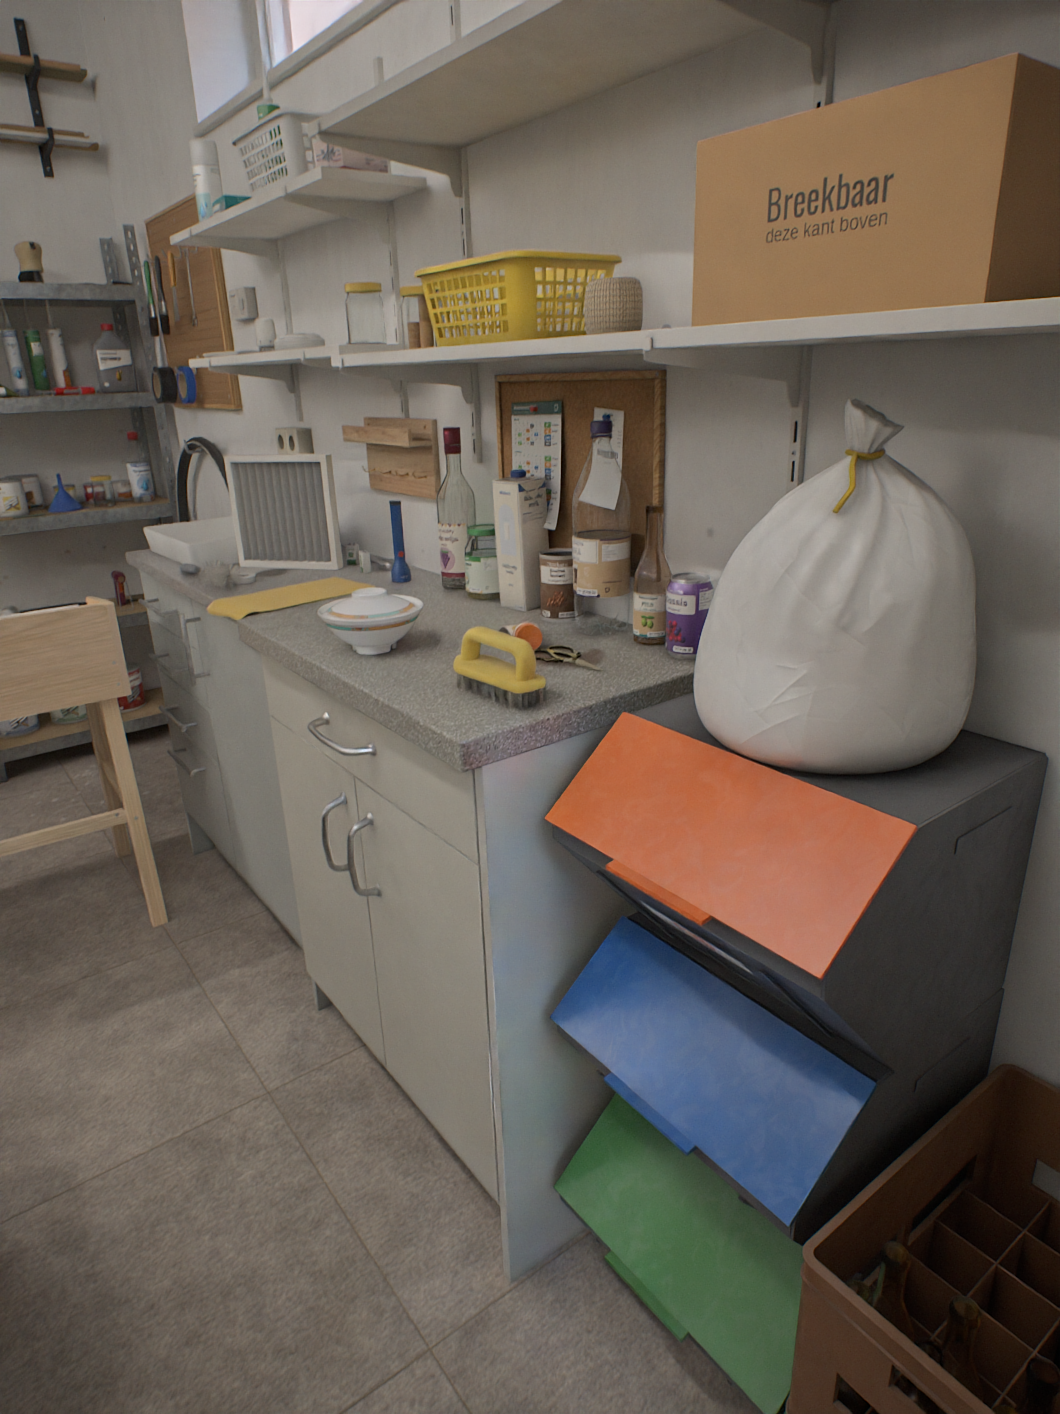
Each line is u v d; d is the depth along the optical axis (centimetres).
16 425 319.5
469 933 118.4
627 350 100.3
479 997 120.6
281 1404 121.2
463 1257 140.5
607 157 127.8
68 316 320.1
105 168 314.9
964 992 99.1
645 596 131.8
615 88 123.7
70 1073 181.1
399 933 138.5
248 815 204.1
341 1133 164.4
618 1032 111.5
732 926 85.2
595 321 114.0
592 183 131.3
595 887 123.4
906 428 101.5
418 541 198.2
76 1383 124.7
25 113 297.6
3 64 282.7
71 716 335.1
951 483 98.8
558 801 107.6
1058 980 102.4
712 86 111.3
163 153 267.4
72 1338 130.6
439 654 134.0
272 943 220.6
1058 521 90.9
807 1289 85.2
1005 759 94.9
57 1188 155.1
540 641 132.6
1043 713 96.6
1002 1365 93.5
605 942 120.5
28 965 215.5
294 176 162.3
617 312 112.7
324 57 182.3
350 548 203.6
